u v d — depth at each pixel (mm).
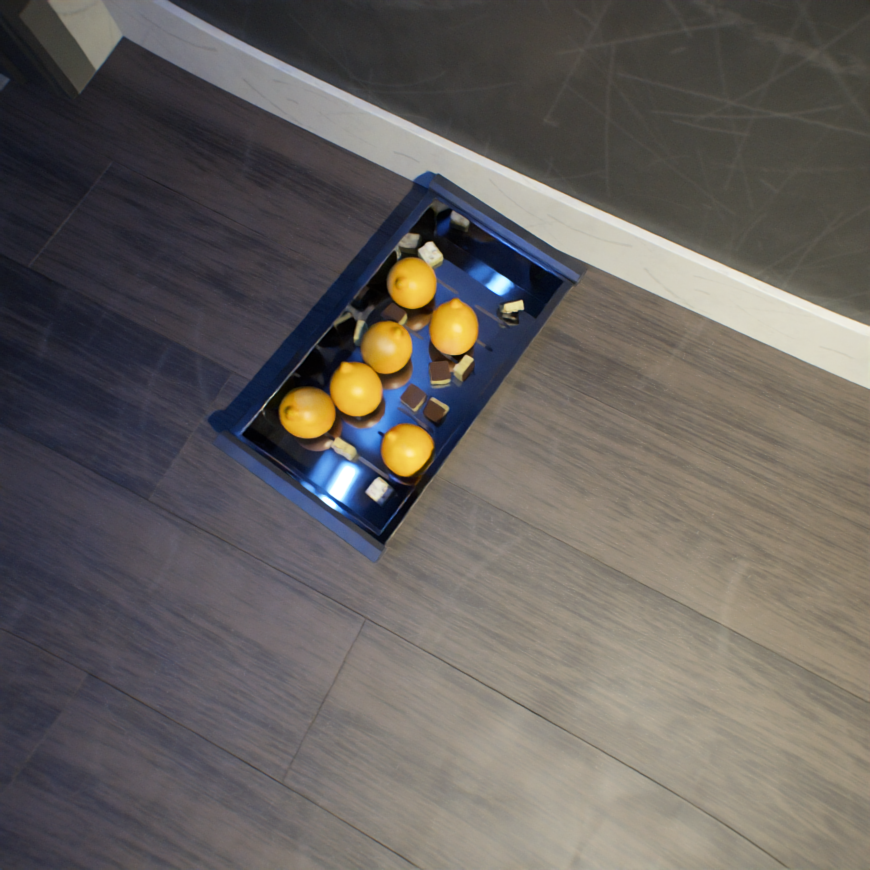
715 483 716
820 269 632
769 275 672
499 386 676
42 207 785
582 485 711
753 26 464
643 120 571
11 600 663
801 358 756
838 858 626
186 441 712
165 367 735
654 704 652
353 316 724
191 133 820
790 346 745
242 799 620
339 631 662
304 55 716
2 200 785
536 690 652
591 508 704
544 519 699
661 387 745
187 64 830
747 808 631
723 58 490
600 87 562
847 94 479
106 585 669
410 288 706
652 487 712
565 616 672
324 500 638
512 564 685
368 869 608
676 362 754
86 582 669
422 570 681
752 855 622
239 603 667
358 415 696
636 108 563
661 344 760
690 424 734
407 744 636
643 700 653
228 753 630
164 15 767
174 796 620
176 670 649
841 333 684
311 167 812
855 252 595
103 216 785
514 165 707
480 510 700
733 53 484
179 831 613
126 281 763
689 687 657
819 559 696
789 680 662
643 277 758
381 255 714
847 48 456
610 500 707
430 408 709
